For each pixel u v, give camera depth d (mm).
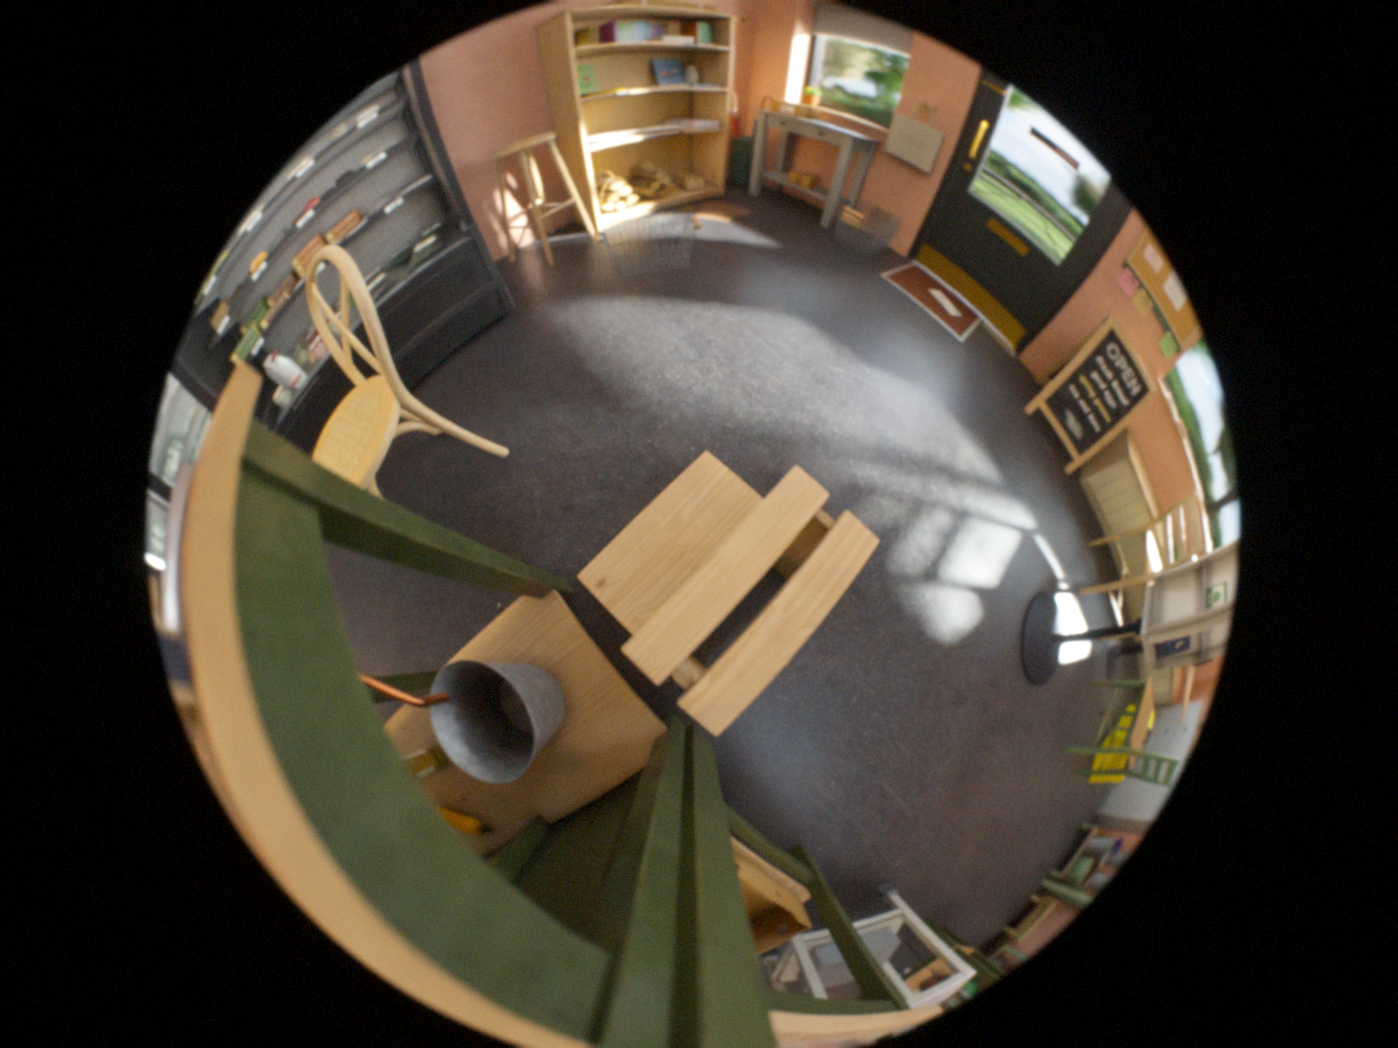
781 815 726
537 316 1204
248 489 83
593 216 1330
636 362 1114
